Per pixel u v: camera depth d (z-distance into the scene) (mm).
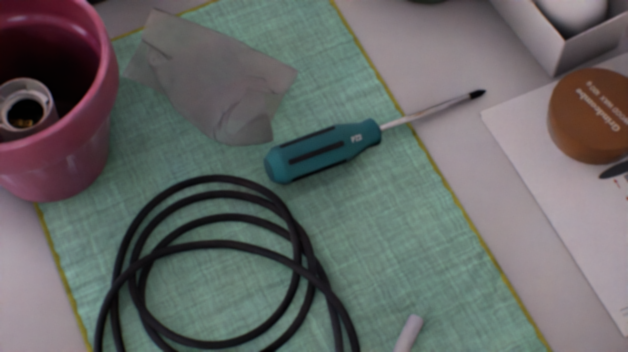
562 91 761
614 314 698
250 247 720
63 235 735
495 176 757
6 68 744
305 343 690
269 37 825
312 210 743
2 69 743
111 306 699
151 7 844
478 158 765
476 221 738
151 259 711
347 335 693
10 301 710
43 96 722
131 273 704
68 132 644
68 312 705
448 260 721
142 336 694
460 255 722
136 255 719
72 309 705
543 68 807
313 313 701
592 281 711
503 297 706
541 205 742
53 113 711
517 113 784
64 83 766
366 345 689
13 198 752
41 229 738
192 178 751
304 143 733
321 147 733
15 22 719
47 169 680
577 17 768
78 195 752
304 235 720
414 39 824
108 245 730
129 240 726
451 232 732
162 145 773
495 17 835
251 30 829
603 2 775
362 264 720
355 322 697
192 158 767
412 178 756
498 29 828
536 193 748
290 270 718
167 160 766
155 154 769
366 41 823
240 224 737
